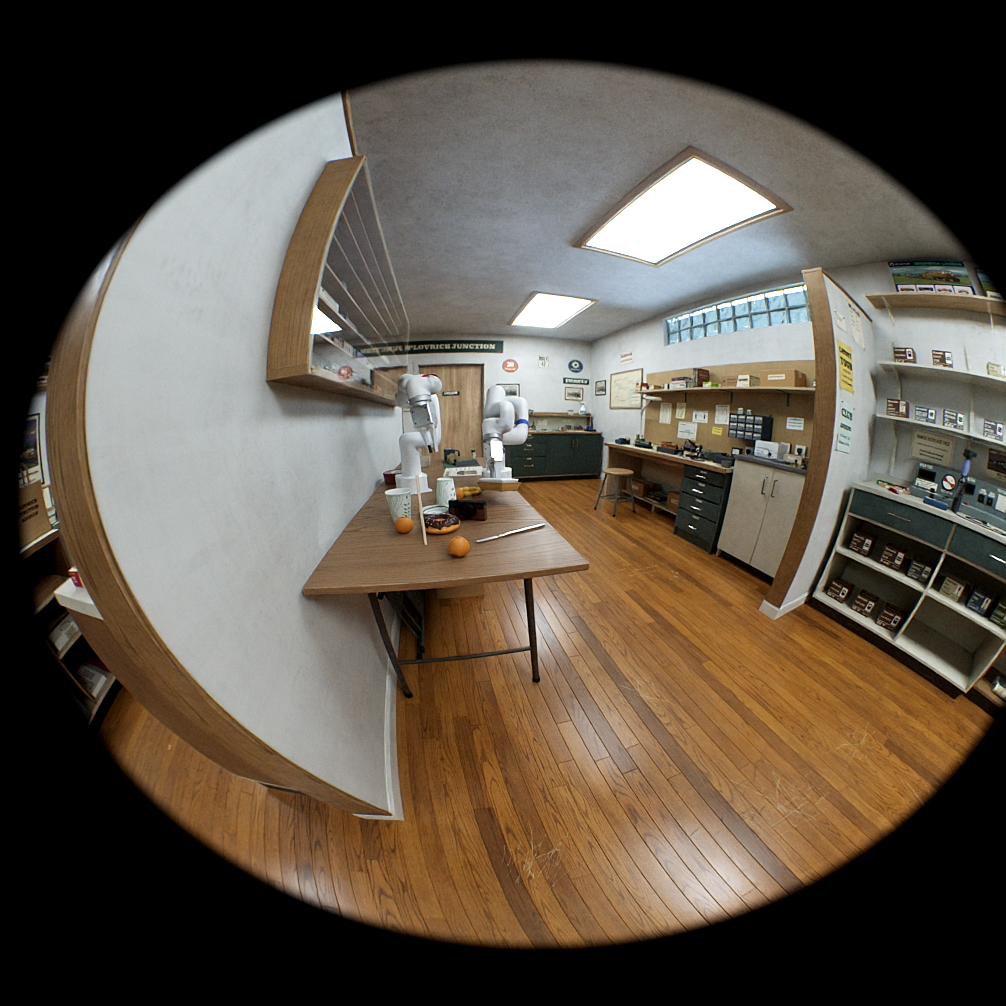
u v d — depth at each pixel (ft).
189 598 0.648
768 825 0.867
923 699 1.262
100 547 0.252
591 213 3.635
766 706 2.573
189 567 0.692
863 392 3.306
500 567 2.087
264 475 1.385
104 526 0.282
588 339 14.662
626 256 5.368
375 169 1.672
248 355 1.042
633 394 12.413
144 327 0.285
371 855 0.753
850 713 1.881
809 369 4.934
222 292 0.624
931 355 1.946
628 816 1.478
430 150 1.508
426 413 3.146
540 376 15.110
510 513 3.246
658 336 10.037
